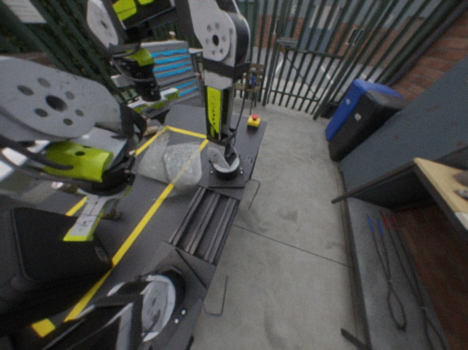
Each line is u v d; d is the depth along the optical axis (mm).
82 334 96
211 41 140
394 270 721
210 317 704
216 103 213
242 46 154
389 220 937
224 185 432
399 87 1295
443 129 598
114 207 193
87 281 241
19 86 60
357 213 972
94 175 107
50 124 73
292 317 714
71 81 84
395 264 742
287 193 1301
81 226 141
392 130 902
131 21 157
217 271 862
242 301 760
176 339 213
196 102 1703
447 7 940
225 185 432
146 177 492
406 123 806
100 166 108
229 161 386
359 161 1170
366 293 651
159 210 412
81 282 229
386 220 937
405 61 1279
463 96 550
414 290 654
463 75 567
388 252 788
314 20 1383
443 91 636
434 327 549
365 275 706
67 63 1140
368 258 766
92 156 105
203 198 442
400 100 982
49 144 102
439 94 652
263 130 728
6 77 56
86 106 95
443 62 929
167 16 177
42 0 1477
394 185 839
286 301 764
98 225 365
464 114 532
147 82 267
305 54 1673
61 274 197
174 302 200
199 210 422
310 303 758
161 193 452
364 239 844
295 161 1596
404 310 600
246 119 796
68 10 1711
